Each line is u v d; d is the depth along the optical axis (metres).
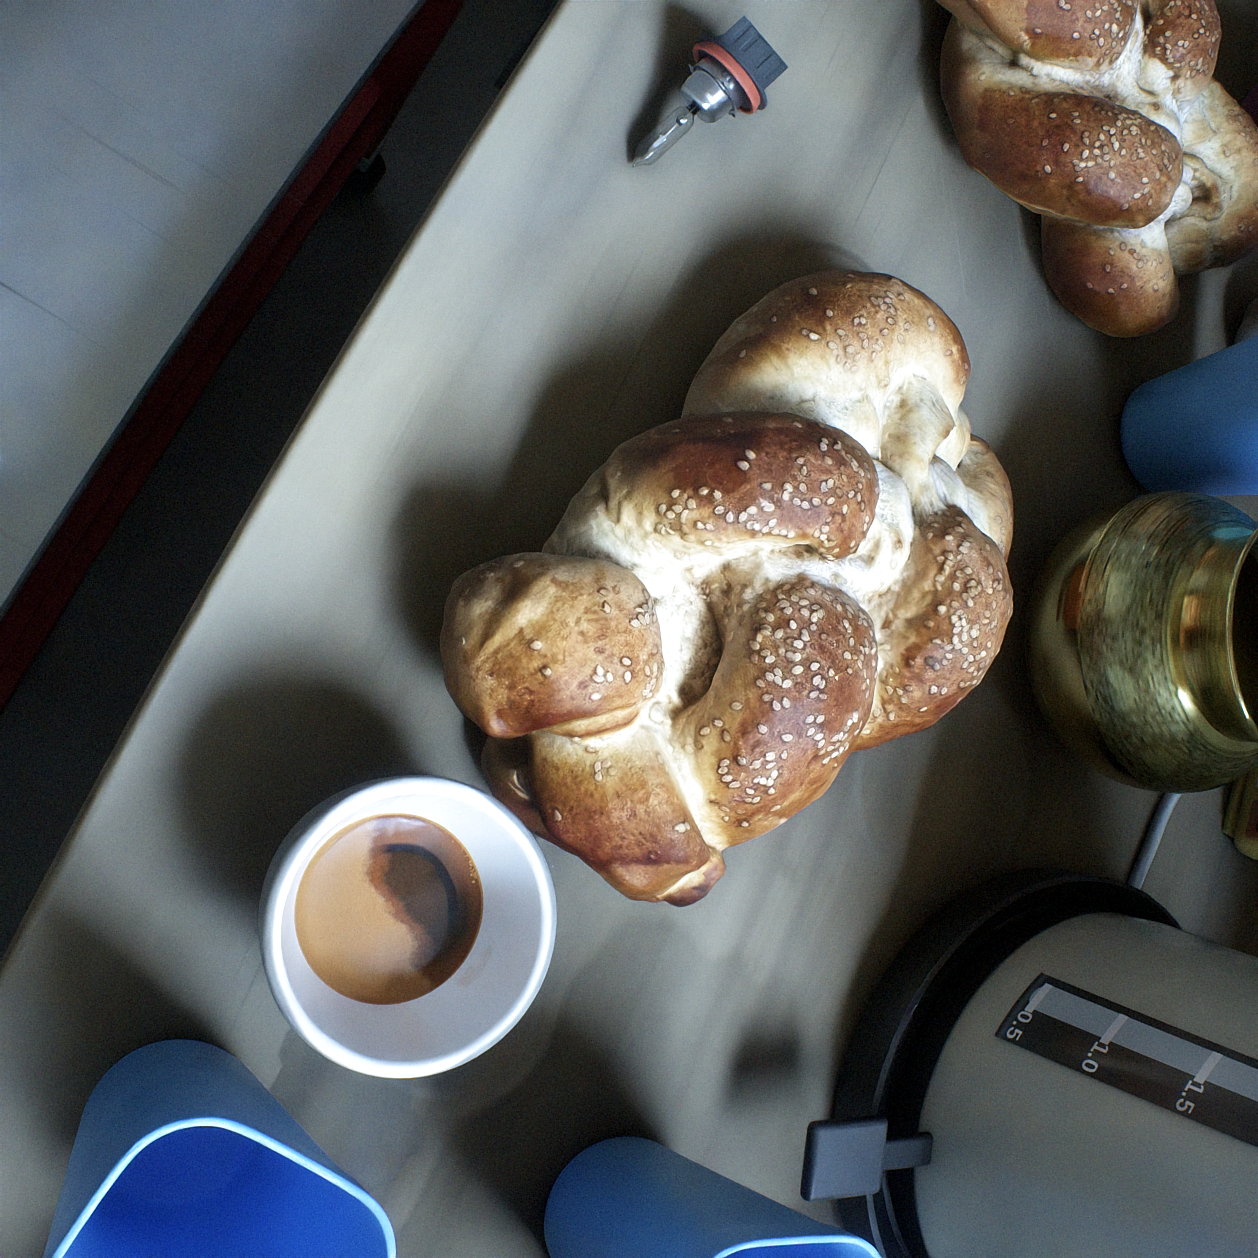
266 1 0.462
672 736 0.325
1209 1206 0.284
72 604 1.024
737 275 0.396
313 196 0.925
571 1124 0.358
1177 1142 0.300
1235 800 0.493
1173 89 0.415
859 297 0.352
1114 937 0.381
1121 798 0.467
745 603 0.322
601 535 0.323
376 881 0.305
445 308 0.351
